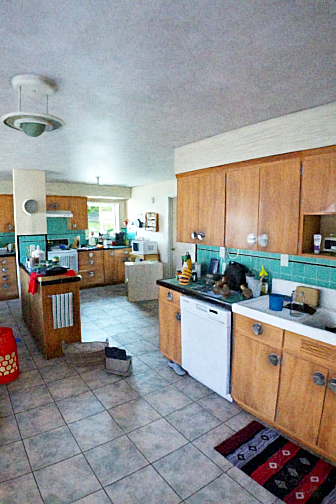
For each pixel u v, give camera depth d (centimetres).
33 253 395.6
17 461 170.8
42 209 448.8
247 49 120.0
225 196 258.4
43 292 306.5
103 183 629.3
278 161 212.3
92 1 89.0
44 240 454.4
